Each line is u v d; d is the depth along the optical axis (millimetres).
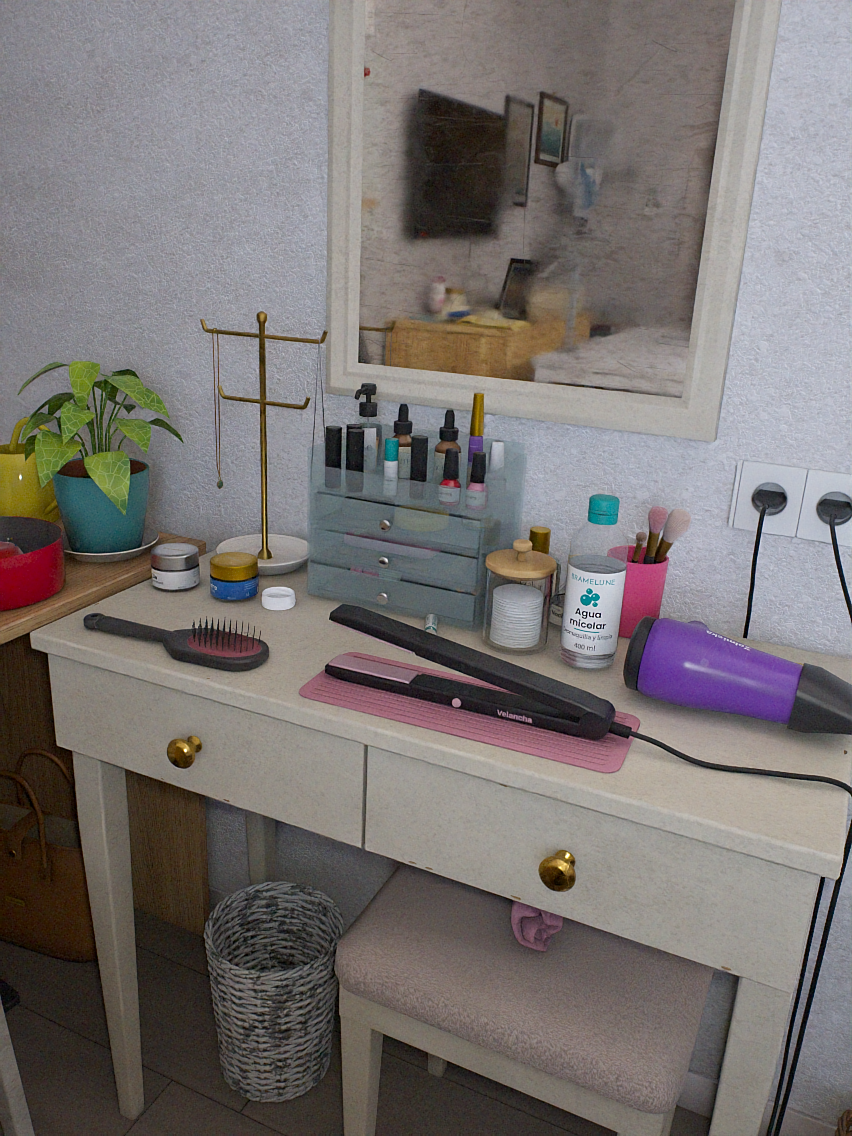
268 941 1497
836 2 952
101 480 1274
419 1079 1445
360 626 964
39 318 1524
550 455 1219
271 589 1204
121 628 1078
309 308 1308
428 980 1046
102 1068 1440
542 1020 996
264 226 1302
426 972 1051
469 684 965
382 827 958
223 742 1020
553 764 863
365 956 1076
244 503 1453
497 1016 1009
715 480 1138
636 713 962
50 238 1467
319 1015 1376
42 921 1630
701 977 1071
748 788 839
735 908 814
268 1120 1369
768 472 1101
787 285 1044
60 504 1349
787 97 994
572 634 1042
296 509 1414
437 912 1131
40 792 1795
